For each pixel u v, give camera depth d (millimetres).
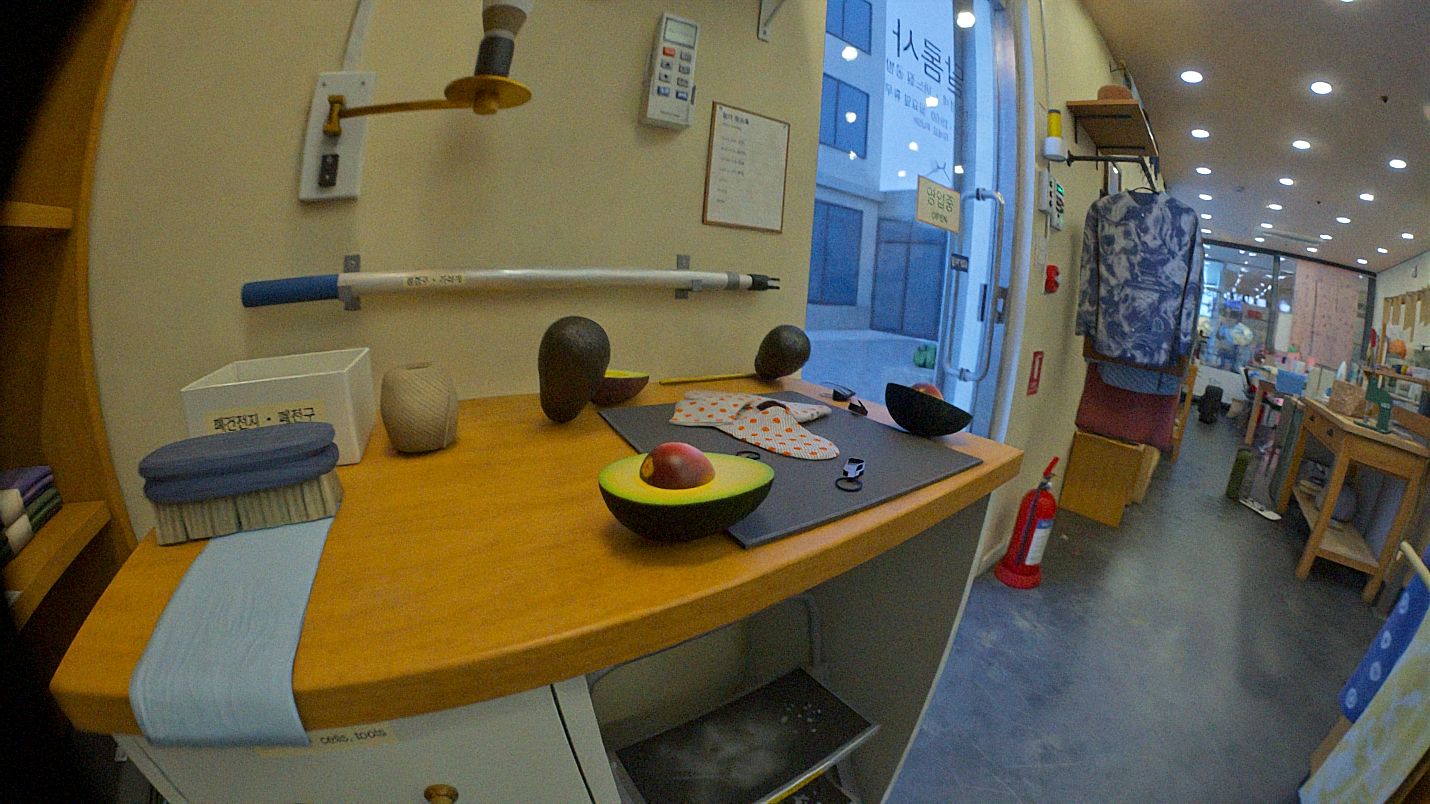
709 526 233
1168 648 1069
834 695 595
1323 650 759
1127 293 1395
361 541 188
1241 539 1668
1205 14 1130
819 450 391
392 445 317
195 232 208
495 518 244
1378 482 1143
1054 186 1342
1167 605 1291
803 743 506
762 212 670
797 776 455
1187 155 2798
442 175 395
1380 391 921
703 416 454
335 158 294
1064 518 2070
